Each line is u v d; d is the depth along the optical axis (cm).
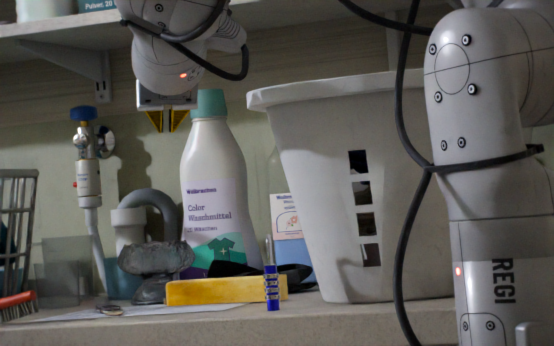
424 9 202.4
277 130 154.8
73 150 226.2
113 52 223.1
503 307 103.1
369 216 153.5
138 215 215.6
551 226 103.5
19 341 156.8
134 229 215.6
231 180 199.8
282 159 156.3
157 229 220.2
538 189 103.1
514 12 105.8
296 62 210.5
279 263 197.3
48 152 228.1
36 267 229.2
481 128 103.4
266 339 144.7
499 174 102.7
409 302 148.0
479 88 103.2
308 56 209.7
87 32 201.0
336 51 207.9
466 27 104.0
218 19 126.3
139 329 150.7
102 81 222.4
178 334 148.8
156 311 163.9
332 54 208.1
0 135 231.8
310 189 152.6
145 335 150.4
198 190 201.0
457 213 105.6
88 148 218.8
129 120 222.0
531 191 103.0
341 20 207.5
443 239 149.5
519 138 102.2
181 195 218.4
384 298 150.6
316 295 173.1
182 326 148.6
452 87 105.1
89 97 224.9
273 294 150.7
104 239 224.0
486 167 103.3
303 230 157.0
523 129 166.6
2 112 231.6
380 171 148.3
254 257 199.7
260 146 212.9
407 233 103.5
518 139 102.2
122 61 222.5
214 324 147.1
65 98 226.7
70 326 154.2
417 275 149.7
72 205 226.4
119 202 222.9
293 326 143.5
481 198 103.8
